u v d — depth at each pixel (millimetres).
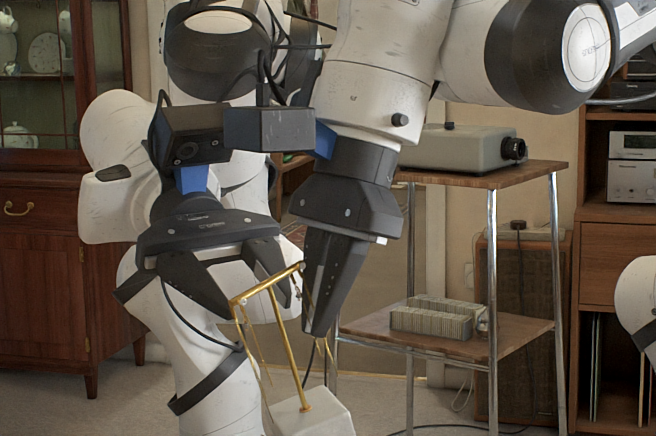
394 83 777
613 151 3021
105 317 3619
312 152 793
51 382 3792
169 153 869
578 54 768
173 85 991
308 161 7140
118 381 3789
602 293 2968
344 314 4579
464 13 820
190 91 973
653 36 869
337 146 792
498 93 806
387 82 776
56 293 3541
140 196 918
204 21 970
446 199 3539
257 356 4037
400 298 4819
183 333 1313
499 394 3296
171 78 986
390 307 2940
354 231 789
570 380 3043
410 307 2745
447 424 3322
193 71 956
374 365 3908
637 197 3021
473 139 2449
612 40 800
